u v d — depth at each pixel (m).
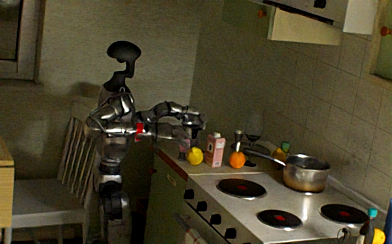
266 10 2.702
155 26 3.897
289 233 2.312
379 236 2.249
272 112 3.310
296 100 3.119
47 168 3.881
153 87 4.004
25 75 3.795
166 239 2.969
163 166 3.004
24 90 3.663
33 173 3.855
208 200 2.563
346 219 2.477
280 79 3.238
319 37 2.794
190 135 3.002
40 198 3.410
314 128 2.993
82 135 3.911
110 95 2.862
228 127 3.695
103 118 2.703
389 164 2.558
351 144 2.764
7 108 3.684
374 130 2.639
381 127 2.602
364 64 2.695
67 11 3.663
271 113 3.318
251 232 2.286
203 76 3.963
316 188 2.696
